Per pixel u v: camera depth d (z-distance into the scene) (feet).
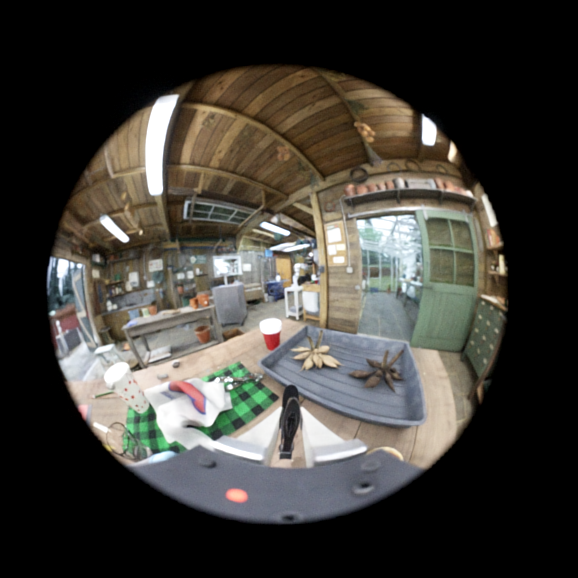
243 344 1.585
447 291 1.452
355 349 1.149
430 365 0.400
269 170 3.794
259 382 0.896
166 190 2.688
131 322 2.038
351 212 4.184
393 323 5.300
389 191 2.189
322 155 2.677
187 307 4.237
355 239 4.470
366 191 3.023
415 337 2.733
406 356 0.654
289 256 20.276
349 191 3.412
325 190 4.681
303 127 1.285
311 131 1.434
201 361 1.144
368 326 5.838
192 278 9.873
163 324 2.816
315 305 6.929
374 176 2.579
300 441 0.344
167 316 2.981
